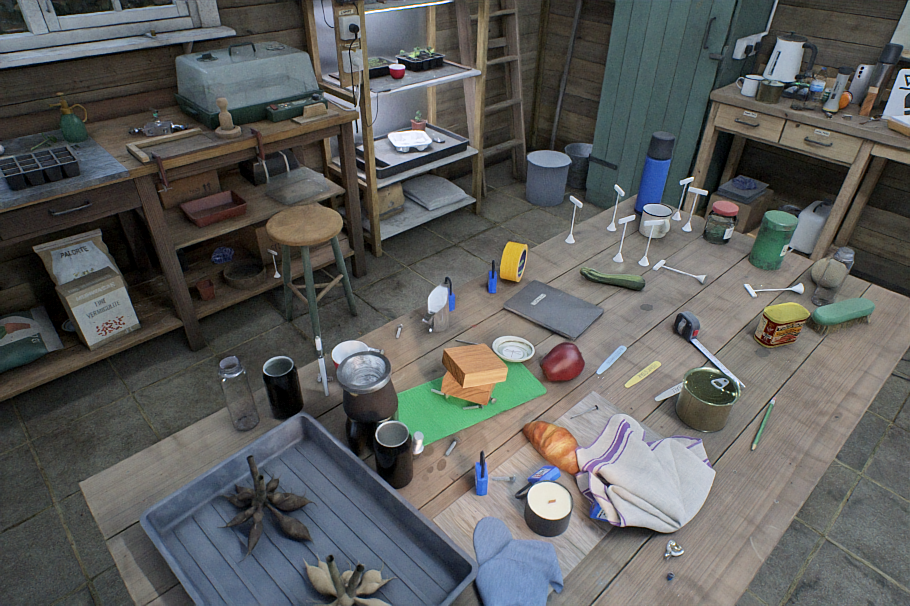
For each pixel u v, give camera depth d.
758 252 1.619
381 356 1.060
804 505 1.930
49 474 1.979
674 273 1.604
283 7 2.661
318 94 2.495
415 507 0.992
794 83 2.701
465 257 3.167
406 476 1.004
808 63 2.854
